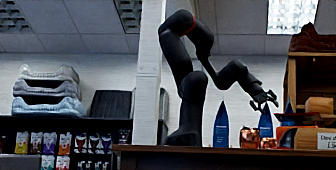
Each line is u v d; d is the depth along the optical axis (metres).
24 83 8.010
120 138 7.906
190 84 2.870
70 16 7.789
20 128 8.449
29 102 8.294
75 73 8.272
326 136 2.698
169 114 8.283
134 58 8.580
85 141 8.066
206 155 2.699
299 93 5.512
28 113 7.859
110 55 8.637
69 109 7.798
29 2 7.556
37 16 7.855
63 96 7.909
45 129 8.401
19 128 8.451
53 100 8.115
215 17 7.564
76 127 8.356
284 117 3.118
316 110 3.281
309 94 5.499
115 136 7.961
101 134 8.284
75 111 7.843
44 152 8.080
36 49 8.704
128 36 8.167
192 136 2.844
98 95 8.427
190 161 2.698
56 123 8.196
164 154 2.721
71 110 7.803
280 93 8.183
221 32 7.897
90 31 8.115
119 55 8.620
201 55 3.145
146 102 4.579
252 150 2.636
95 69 8.602
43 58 8.748
